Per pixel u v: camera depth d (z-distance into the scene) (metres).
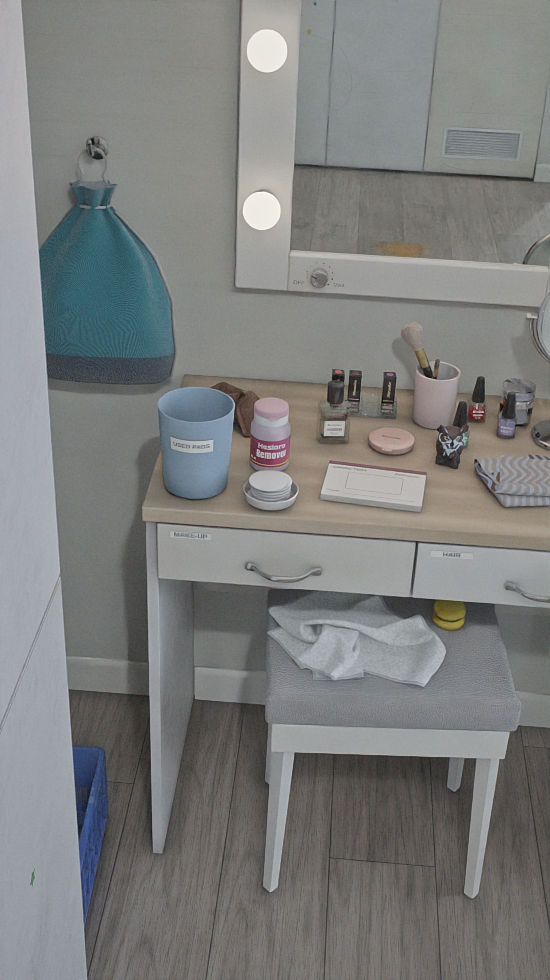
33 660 1.291
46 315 2.008
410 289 2.005
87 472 2.283
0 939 1.236
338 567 1.801
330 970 1.988
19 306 1.133
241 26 1.809
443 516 1.778
